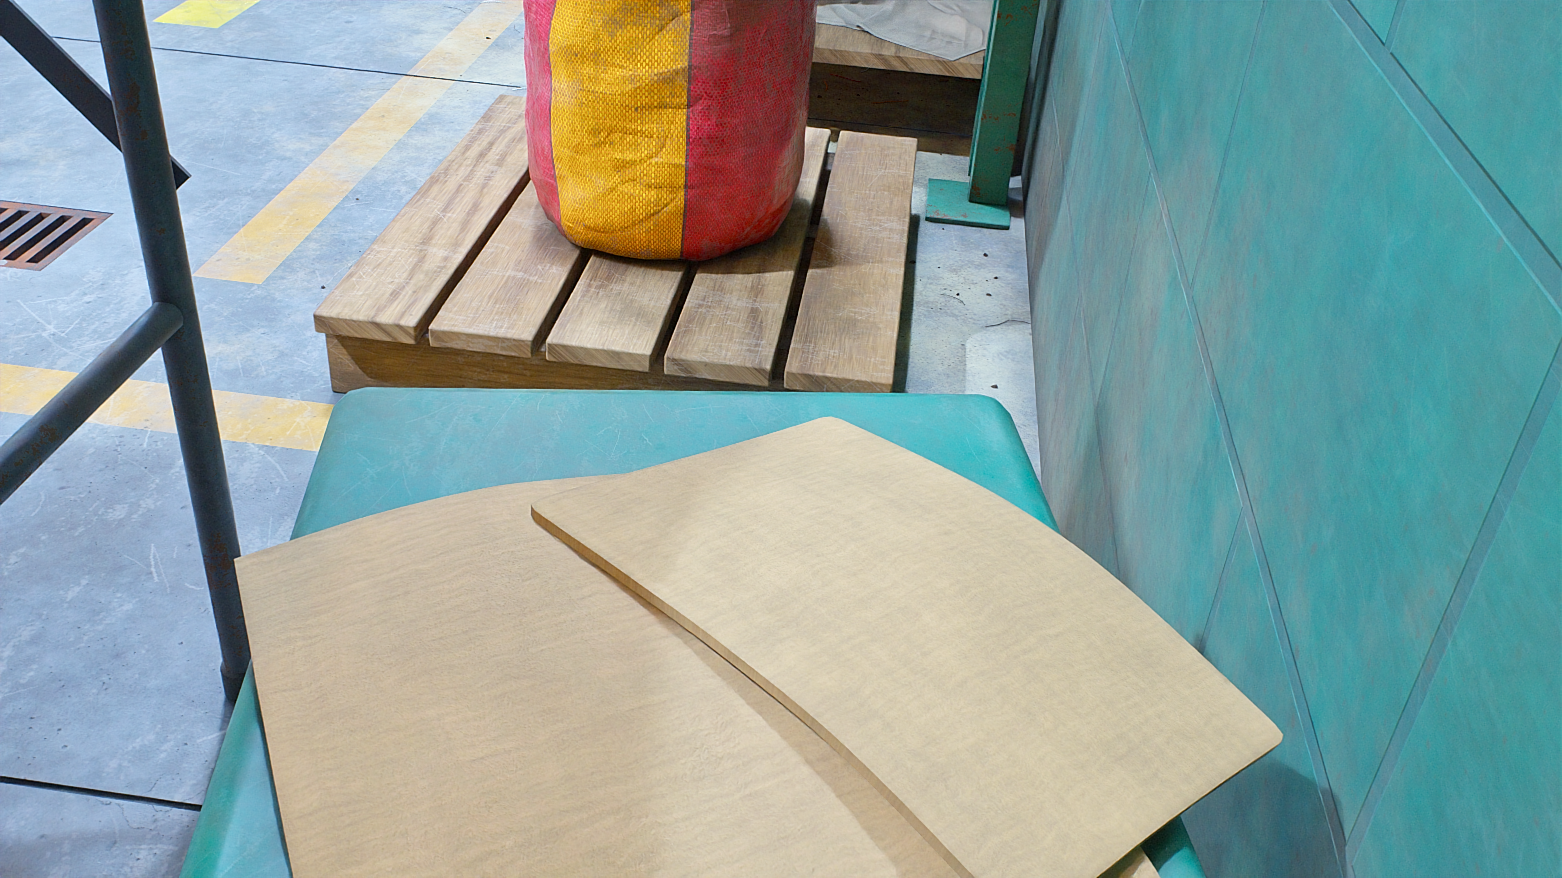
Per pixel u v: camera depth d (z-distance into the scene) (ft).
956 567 1.461
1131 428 2.992
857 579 1.419
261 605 1.402
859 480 1.635
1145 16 3.477
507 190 5.173
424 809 1.201
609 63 4.309
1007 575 1.479
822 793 1.235
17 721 3.275
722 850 1.192
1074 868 1.178
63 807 3.074
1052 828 1.205
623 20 4.225
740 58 4.305
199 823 1.248
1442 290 1.412
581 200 4.578
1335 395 1.699
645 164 4.446
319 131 6.378
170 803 3.117
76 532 3.869
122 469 4.126
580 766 1.238
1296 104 2.026
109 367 2.574
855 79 7.459
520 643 1.337
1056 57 5.533
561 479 1.595
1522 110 1.279
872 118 6.984
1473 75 1.400
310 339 4.823
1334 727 1.564
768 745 1.265
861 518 1.534
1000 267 5.654
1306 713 1.662
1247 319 2.151
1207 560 2.214
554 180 4.630
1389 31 1.665
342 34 7.527
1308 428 1.787
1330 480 1.679
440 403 1.814
